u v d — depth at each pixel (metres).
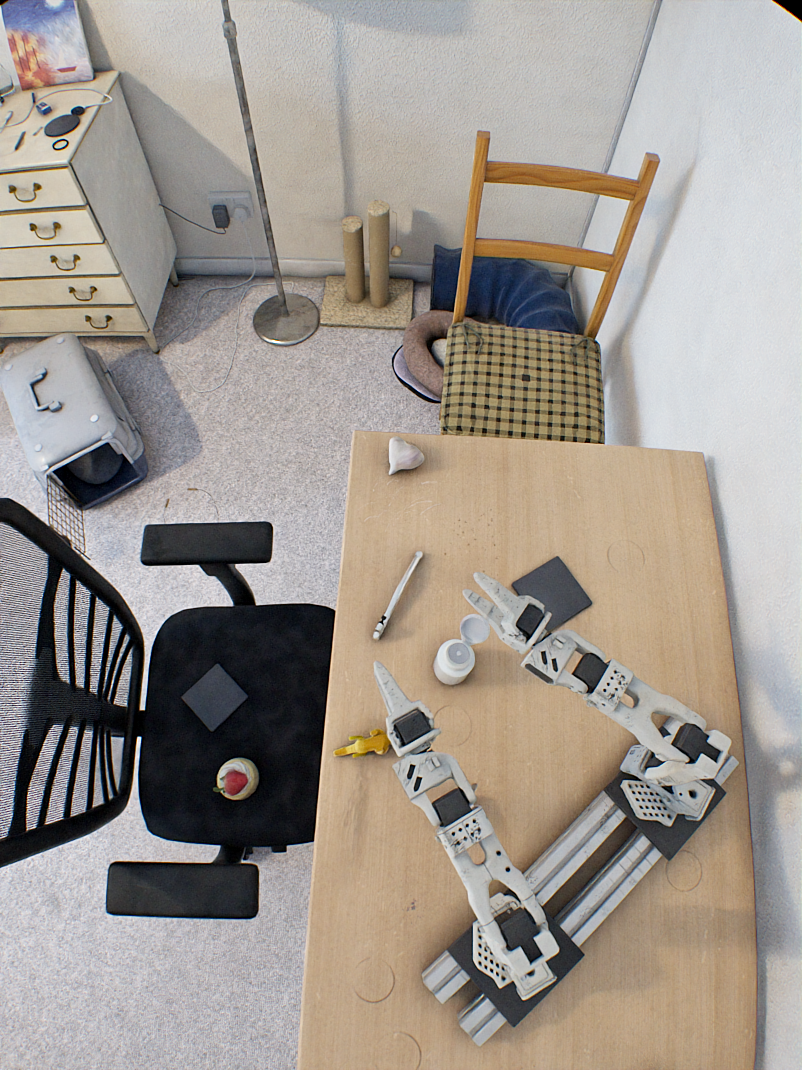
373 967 0.780
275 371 2.051
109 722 1.059
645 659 0.939
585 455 1.074
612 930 0.796
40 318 1.850
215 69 1.500
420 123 1.641
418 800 0.588
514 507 1.035
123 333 1.928
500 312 2.002
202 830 1.103
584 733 0.897
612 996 0.763
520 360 1.467
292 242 2.082
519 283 1.926
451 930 0.798
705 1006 0.754
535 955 0.540
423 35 1.401
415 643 0.946
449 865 0.829
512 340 1.495
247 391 2.020
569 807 0.858
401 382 2.031
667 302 1.300
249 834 1.103
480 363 1.464
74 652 0.988
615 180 1.173
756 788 0.876
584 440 1.398
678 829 0.803
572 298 2.089
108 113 1.475
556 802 0.861
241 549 1.068
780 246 0.861
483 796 0.864
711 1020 0.746
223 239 2.077
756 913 0.829
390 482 1.052
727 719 0.903
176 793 1.119
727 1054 0.727
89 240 1.547
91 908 1.441
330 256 2.135
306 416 1.984
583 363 1.475
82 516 1.789
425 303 2.168
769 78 0.835
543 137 1.651
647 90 1.380
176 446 1.939
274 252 1.838
